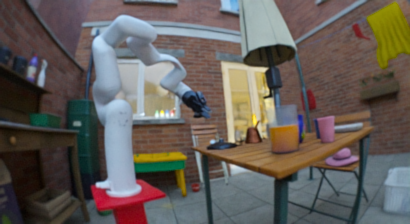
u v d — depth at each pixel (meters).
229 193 1.810
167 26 2.683
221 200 1.616
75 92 1.799
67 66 1.508
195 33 2.850
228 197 1.684
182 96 0.737
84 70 2.045
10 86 0.530
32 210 0.432
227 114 2.793
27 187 0.575
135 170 1.613
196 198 1.716
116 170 0.409
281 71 3.436
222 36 3.046
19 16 0.470
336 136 0.580
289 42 0.726
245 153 0.564
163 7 2.728
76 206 0.803
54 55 1.168
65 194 0.773
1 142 0.235
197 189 1.927
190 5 2.946
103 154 1.958
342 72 2.441
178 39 2.710
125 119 0.456
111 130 0.426
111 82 0.445
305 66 3.360
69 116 1.475
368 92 1.818
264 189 1.780
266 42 0.727
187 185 2.225
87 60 2.083
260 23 0.763
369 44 1.786
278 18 0.770
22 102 0.672
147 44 0.596
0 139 0.232
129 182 0.425
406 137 1.160
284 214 0.330
